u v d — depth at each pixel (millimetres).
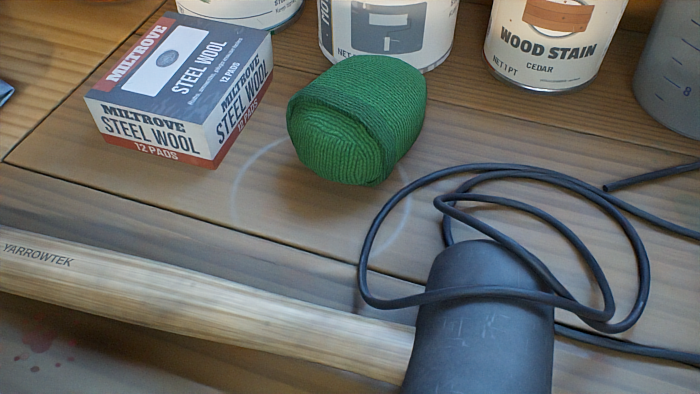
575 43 357
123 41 436
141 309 253
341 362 235
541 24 352
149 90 334
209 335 248
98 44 431
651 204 327
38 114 379
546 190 334
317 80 317
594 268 291
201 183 339
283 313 245
